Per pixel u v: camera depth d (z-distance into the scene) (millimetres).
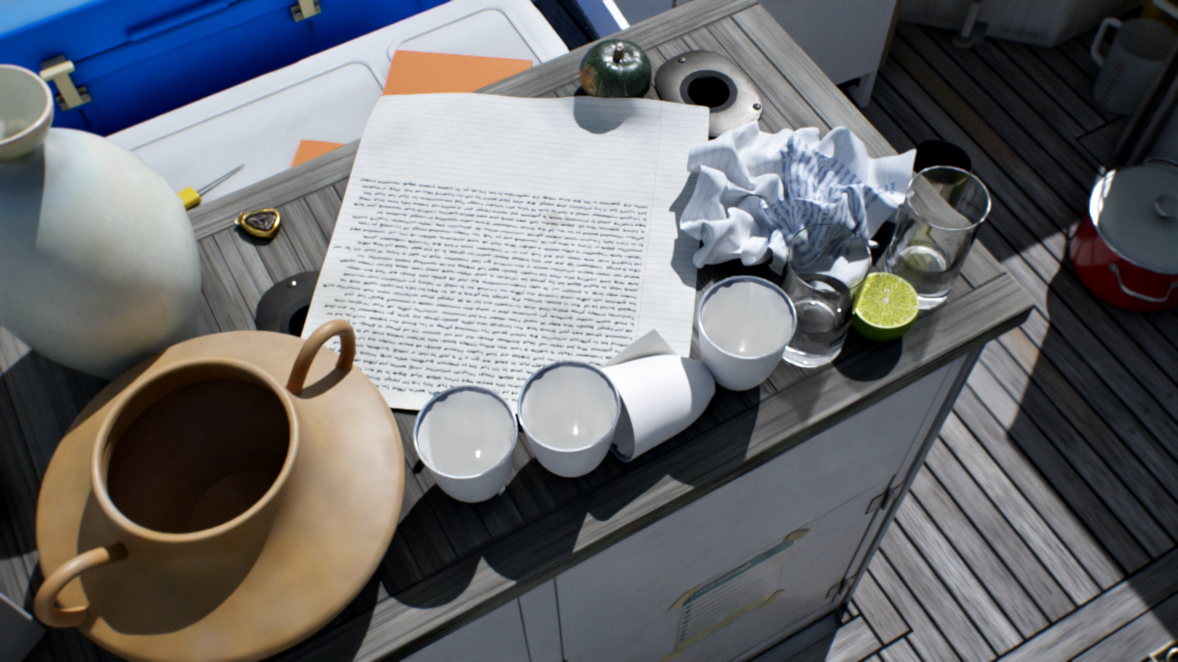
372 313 1062
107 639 832
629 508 962
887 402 1110
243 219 1113
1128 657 1710
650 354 987
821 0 1962
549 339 1047
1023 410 1925
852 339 1044
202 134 1711
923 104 2279
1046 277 2062
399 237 1109
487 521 958
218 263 1098
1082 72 2317
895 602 1758
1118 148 2167
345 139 1702
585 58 1172
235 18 1770
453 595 925
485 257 1095
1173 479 1857
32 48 1637
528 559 940
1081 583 1769
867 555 1581
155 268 904
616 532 956
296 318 1067
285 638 831
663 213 1120
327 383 927
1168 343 1988
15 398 1025
